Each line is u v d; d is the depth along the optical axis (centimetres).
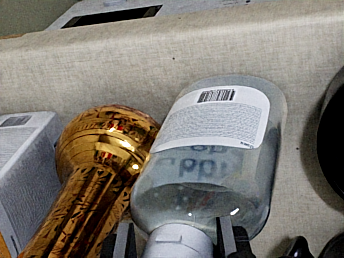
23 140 41.6
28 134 42.3
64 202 35.1
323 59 38.1
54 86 44.3
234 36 38.8
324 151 38.1
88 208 34.8
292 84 39.5
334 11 36.8
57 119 45.1
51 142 43.9
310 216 44.5
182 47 40.1
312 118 40.4
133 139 38.6
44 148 42.9
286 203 44.5
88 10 57.4
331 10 37.1
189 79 41.2
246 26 38.4
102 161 38.0
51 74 43.8
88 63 42.5
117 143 38.5
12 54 43.9
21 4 77.0
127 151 38.5
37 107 45.6
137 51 41.1
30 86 44.8
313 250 46.1
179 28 40.3
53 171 43.8
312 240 45.6
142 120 39.6
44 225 33.7
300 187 43.4
